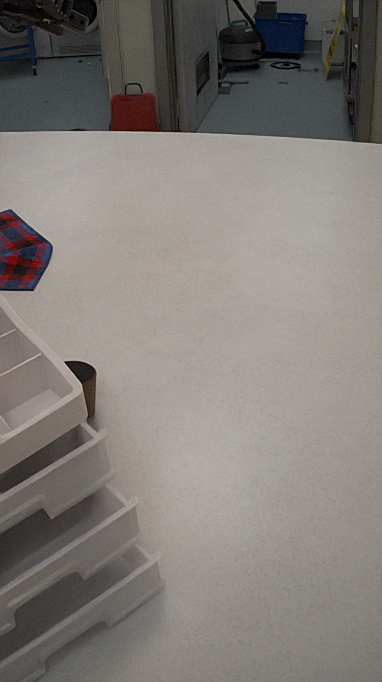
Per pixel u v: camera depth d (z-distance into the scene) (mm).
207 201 1388
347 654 581
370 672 560
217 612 634
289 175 1481
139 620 631
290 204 1360
